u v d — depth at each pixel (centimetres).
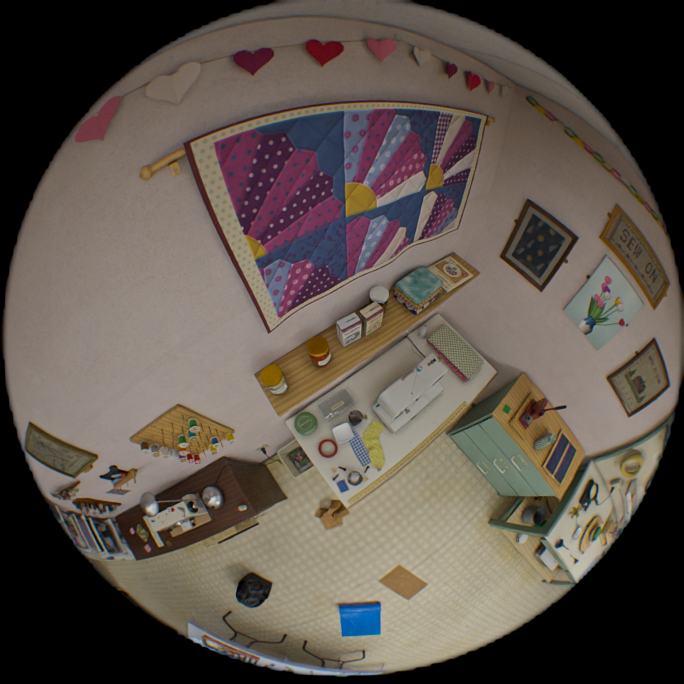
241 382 83.4
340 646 77.8
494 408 126.5
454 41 17.7
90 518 57.8
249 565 134.1
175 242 36.3
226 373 74.2
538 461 100.4
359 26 16.4
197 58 11.8
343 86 30.0
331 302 83.5
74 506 45.0
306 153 37.6
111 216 23.6
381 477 116.8
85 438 42.9
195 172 28.0
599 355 75.7
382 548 145.5
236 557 137.3
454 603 101.9
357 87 31.2
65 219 15.8
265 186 38.2
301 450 185.8
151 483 91.1
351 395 142.5
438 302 98.6
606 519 51.8
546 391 119.9
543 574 81.9
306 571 134.6
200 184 30.2
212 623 77.4
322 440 129.0
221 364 69.5
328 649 73.9
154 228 31.4
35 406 21.0
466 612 90.1
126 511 90.9
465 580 116.3
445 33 13.9
